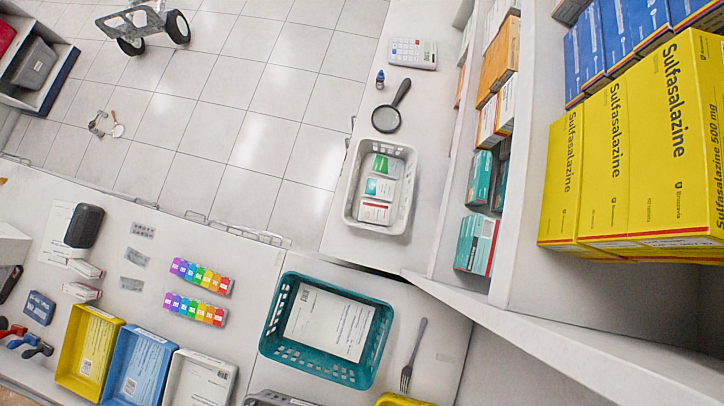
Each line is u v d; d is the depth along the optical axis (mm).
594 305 197
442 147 708
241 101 1786
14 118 1790
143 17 1965
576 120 189
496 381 503
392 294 687
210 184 1679
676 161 103
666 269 200
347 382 581
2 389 539
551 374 369
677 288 197
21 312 678
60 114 1808
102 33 1951
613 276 201
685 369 90
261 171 1691
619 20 167
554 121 227
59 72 1802
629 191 131
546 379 375
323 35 1881
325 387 646
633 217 123
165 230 724
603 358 95
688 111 99
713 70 98
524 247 207
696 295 195
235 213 1642
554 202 196
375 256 657
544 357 130
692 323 191
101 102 1815
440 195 684
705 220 86
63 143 1759
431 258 438
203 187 1676
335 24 1899
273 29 1899
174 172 1698
